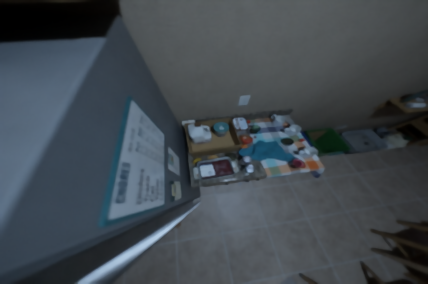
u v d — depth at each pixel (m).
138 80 0.447
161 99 0.695
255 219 1.506
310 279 1.243
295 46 0.618
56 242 0.143
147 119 0.440
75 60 0.248
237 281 1.233
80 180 0.182
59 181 0.157
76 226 0.165
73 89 0.203
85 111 0.213
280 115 1.126
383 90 1.086
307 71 0.775
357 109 1.363
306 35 0.577
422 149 2.019
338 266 1.293
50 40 0.296
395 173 1.810
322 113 1.338
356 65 0.784
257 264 1.298
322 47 0.642
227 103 0.961
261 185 1.713
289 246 1.375
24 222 0.122
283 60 0.681
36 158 0.142
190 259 1.316
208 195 1.645
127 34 0.433
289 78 0.809
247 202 1.602
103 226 0.197
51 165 0.152
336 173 1.806
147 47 0.534
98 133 0.230
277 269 1.279
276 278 1.245
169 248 1.361
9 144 0.147
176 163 0.736
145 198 0.328
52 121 0.167
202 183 0.891
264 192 1.666
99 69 0.265
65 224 0.154
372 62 0.779
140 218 0.302
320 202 1.606
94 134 0.221
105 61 0.290
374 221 1.501
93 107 0.231
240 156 1.003
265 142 1.064
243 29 0.521
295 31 0.555
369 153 1.977
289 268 1.283
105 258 0.197
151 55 0.566
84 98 0.216
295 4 0.468
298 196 1.642
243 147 0.996
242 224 1.479
